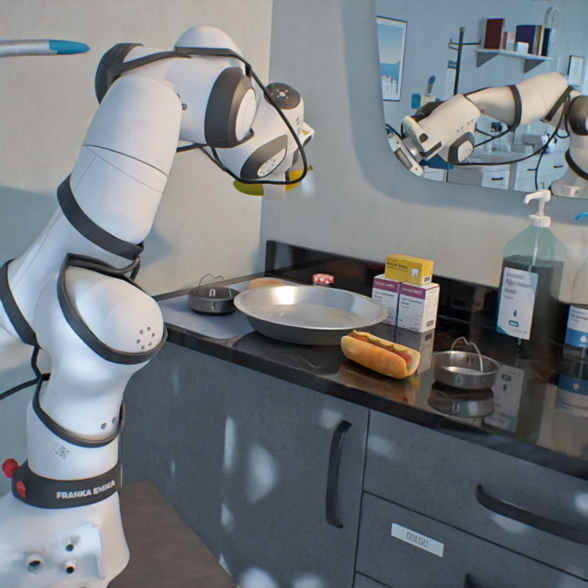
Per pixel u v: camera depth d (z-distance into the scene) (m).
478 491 1.209
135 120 0.967
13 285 0.986
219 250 2.037
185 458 1.617
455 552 1.272
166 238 1.984
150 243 1.974
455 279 1.730
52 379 0.955
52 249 0.977
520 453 1.156
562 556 1.164
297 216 1.981
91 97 1.843
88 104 1.844
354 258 1.876
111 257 1.035
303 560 1.469
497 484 1.209
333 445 1.346
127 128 0.964
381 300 1.682
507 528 1.210
